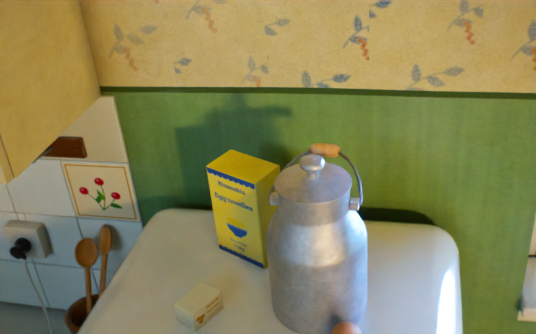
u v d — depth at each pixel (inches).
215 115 43.94
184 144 45.84
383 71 39.40
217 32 40.61
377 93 40.27
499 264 44.97
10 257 56.61
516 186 41.41
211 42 41.08
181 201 48.73
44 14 37.71
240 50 40.90
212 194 38.74
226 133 44.51
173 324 35.41
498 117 39.20
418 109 40.19
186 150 46.08
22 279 57.85
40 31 37.40
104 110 45.59
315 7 38.25
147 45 42.28
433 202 43.54
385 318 34.42
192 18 40.49
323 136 42.83
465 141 40.59
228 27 40.25
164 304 36.91
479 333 48.80
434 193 43.15
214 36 40.81
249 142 44.46
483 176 41.60
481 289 46.51
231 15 39.77
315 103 41.66
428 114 40.21
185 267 39.73
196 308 34.43
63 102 40.29
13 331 56.89
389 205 44.51
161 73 43.17
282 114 42.67
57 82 39.50
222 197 38.21
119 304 37.23
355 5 37.62
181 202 48.78
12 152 35.31
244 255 39.55
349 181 31.33
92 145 47.55
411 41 37.97
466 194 42.61
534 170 40.51
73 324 49.30
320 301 32.21
